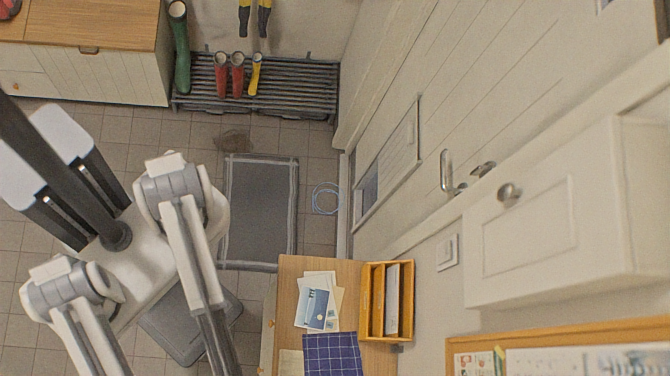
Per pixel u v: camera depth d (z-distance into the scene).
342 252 2.012
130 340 1.941
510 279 0.563
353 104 1.763
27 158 0.499
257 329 1.952
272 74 2.091
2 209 2.055
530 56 0.778
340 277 1.114
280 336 1.085
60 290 0.675
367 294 1.045
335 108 2.056
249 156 2.099
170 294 1.713
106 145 2.118
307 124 2.143
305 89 2.067
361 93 1.681
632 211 0.408
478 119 0.940
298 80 2.079
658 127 0.424
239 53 1.829
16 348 1.933
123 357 0.760
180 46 1.908
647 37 0.547
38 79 1.958
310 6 1.805
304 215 2.054
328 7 1.802
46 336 1.943
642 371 0.416
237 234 2.026
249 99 2.057
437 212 0.899
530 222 0.532
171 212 0.724
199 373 1.915
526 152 0.625
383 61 1.499
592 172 0.442
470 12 1.014
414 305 1.003
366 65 1.574
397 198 1.406
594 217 0.436
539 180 0.522
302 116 2.113
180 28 1.803
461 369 0.757
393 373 1.069
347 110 1.833
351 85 1.837
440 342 0.862
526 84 0.783
